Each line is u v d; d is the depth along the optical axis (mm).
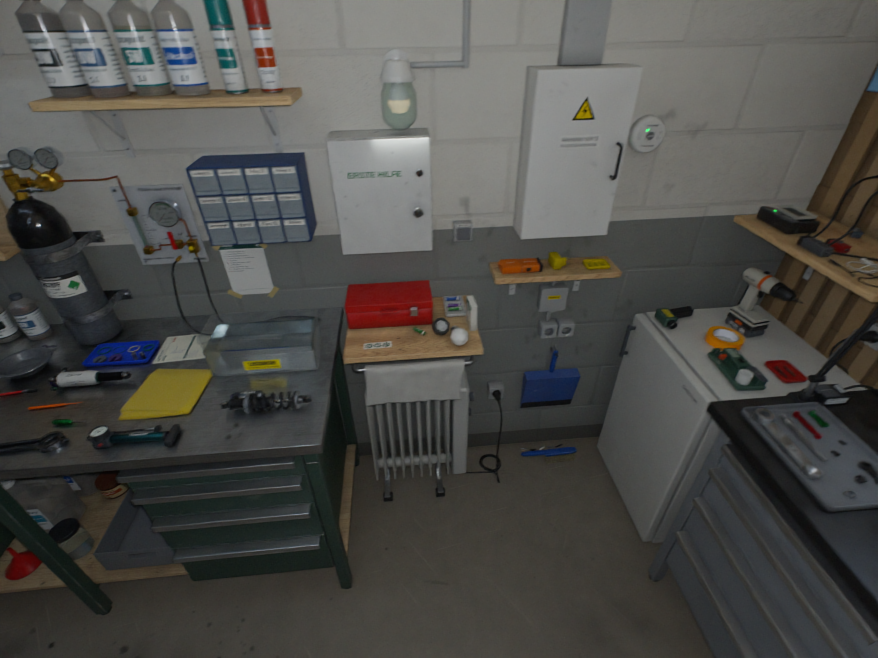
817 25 1320
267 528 1441
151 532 1737
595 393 2134
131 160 1360
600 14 1219
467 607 1665
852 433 1127
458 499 2033
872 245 1377
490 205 1545
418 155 1301
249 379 1385
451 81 1315
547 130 1304
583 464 2182
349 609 1665
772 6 1281
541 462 2194
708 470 1349
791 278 1727
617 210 1601
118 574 1618
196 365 1445
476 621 1626
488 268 1688
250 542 1475
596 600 1679
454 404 1765
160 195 1409
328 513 1425
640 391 1768
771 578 1134
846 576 886
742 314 1626
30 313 1523
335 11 1195
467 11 1203
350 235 1424
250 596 1707
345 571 1641
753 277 1567
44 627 1634
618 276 1600
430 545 1860
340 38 1232
